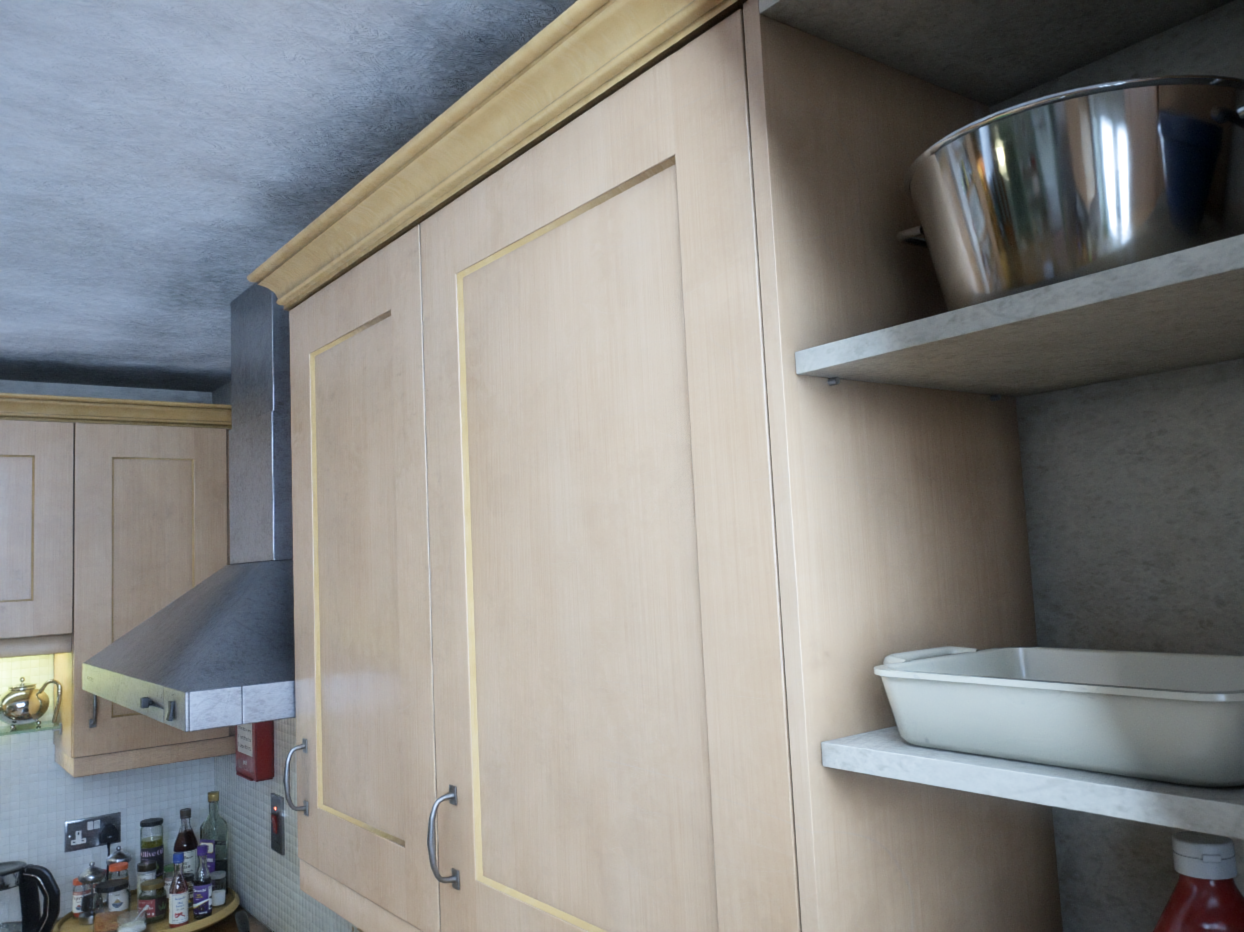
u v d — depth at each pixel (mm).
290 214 1704
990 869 864
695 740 857
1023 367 800
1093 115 631
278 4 1078
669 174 901
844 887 754
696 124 862
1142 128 626
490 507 1146
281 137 1404
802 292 799
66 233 1743
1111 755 598
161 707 1669
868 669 797
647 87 918
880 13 812
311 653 1570
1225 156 633
